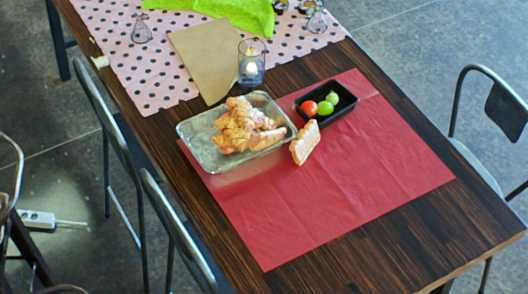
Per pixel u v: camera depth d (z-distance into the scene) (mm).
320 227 2372
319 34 2918
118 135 2539
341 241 2343
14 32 4264
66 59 3923
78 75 2862
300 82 2757
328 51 2862
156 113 2650
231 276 2259
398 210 2419
